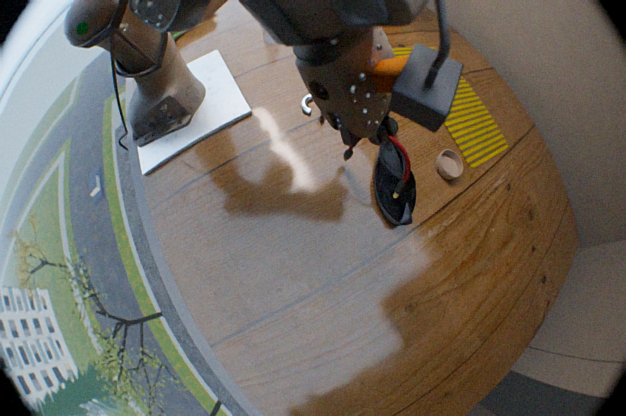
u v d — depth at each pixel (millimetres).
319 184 414
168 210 385
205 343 335
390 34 550
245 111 427
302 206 403
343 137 226
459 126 472
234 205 396
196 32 516
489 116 497
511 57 518
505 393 422
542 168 486
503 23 434
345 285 376
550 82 403
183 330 1097
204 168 408
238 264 373
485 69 569
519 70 521
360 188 418
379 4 74
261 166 416
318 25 103
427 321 366
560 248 424
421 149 448
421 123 156
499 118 507
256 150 423
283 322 354
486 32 545
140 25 171
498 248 409
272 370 330
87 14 69
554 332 346
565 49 236
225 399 999
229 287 362
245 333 344
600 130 246
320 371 335
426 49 136
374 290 376
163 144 401
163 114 371
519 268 400
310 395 321
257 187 406
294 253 384
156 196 389
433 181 433
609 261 242
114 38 135
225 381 318
